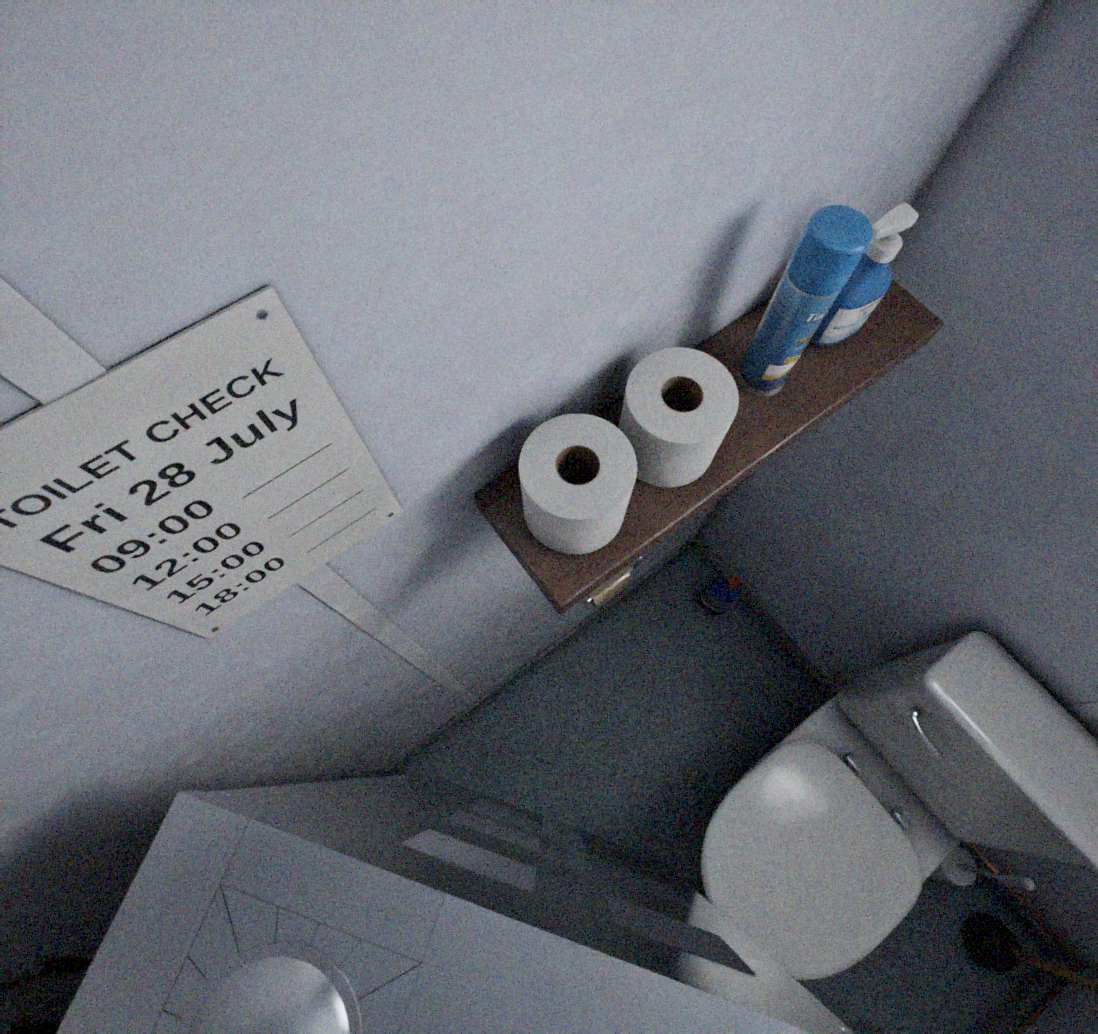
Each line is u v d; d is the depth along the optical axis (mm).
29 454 300
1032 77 644
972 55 599
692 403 628
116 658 489
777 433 692
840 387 713
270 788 752
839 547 1402
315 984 519
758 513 1615
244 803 631
